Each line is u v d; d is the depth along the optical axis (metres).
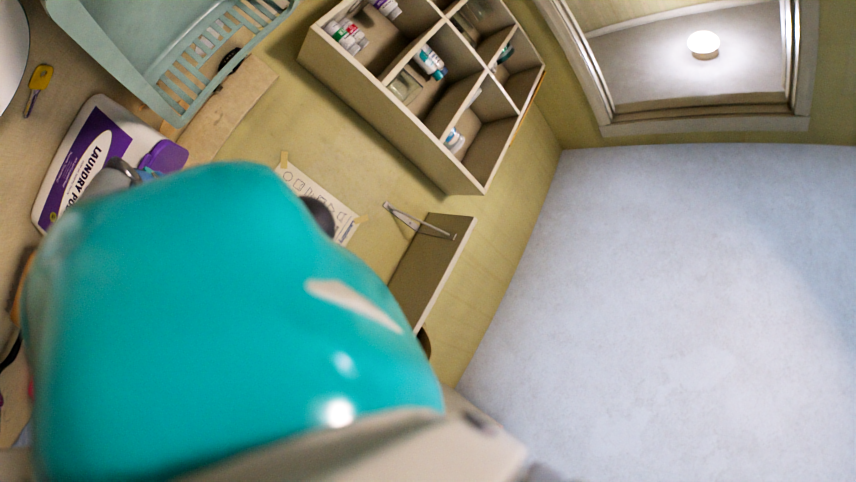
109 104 0.156
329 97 0.675
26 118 0.067
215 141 0.508
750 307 0.430
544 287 1.048
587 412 0.653
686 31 1.031
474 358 1.080
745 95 0.542
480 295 1.076
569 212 1.155
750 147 0.586
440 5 0.844
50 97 0.085
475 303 1.064
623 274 0.830
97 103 0.144
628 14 1.399
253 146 0.578
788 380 0.241
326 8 0.627
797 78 0.288
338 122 0.698
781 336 0.313
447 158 0.702
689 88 0.909
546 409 0.752
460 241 0.706
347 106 0.707
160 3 0.153
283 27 0.571
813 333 0.229
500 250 1.123
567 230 1.114
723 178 0.655
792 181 0.412
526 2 0.776
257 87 0.548
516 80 1.016
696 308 0.573
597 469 0.512
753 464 0.201
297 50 0.605
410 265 0.799
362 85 0.584
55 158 0.119
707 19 0.915
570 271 1.001
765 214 0.480
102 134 0.152
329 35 0.515
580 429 0.632
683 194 0.773
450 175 0.781
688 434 0.394
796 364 0.240
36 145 0.089
